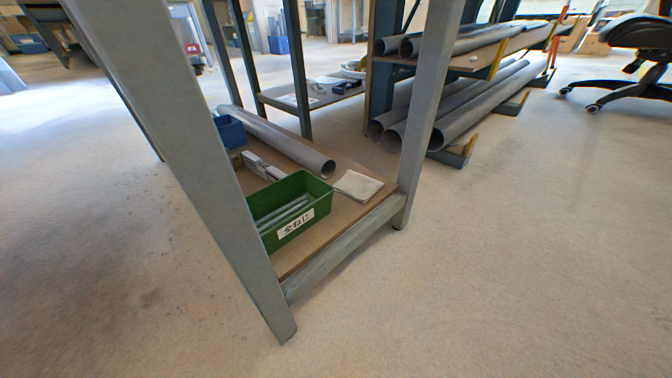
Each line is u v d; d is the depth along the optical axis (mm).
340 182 607
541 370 426
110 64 129
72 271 637
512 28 1079
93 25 118
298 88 930
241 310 534
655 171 895
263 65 3131
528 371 425
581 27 2758
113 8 120
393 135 1024
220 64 1098
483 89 1346
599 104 1332
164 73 146
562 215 731
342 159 709
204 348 476
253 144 816
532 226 700
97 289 591
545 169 935
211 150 189
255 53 4155
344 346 469
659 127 1192
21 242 730
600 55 2753
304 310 529
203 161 188
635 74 2025
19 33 5761
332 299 546
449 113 1025
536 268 589
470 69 646
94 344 490
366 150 1120
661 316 490
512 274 579
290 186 542
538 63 1758
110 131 1447
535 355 444
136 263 650
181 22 3031
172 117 159
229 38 5209
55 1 3229
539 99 1606
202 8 958
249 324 509
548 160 986
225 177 208
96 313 542
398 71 1005
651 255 606
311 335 487
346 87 1204
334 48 4282
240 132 779
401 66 947
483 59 733
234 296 562
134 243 708
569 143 1096
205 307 543
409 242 670
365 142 1188
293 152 665
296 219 436
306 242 458
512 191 834
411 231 703
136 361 462
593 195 800
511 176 906
